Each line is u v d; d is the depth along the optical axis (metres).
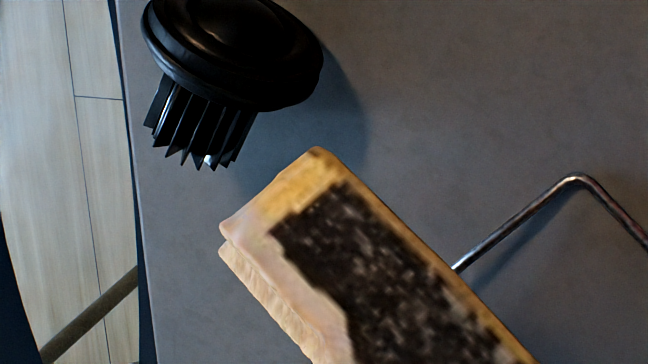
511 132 0.291
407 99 0.302
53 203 1.433
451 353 0.156
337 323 0.159
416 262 0.160
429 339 0.157
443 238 0.311
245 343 0.358
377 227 0.163
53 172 1.416
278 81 0.278
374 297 0.160
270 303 0.176
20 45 1.375
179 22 0.277
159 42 0.277
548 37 0.278
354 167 0.317
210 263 0.354
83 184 1.397
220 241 0.349
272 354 0.354
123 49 0.344
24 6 1.352
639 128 0.274
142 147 0.353
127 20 0.340
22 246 1.488
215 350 0.365
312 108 0.318
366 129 0.311
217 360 0.366
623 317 0.292
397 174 0.311
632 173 0.278
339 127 0.315
